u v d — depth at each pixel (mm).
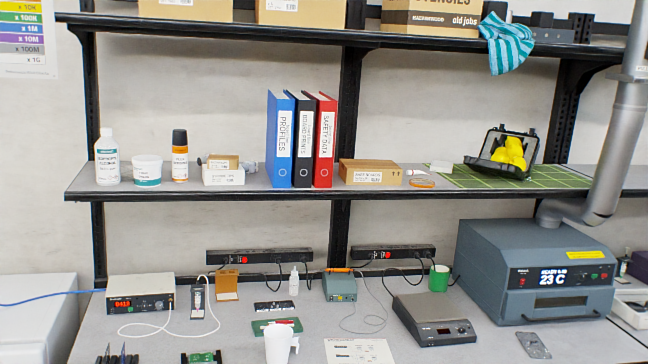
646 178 2312
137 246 2302
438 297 2105
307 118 1796
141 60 2103
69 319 2056
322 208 2436
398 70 2335
